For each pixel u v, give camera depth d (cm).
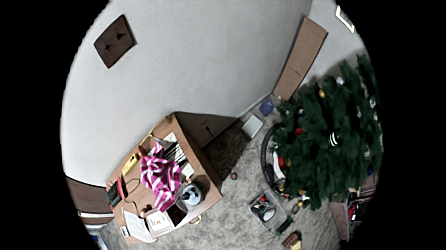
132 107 28.1
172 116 45.1
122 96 21.9
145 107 33.3
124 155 37.1
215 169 103.1
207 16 22.0
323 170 30.8
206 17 22.2
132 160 34.4
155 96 33.9
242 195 91.7
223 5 20.2
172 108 45.5
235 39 37.4
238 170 101.9
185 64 33.5
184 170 35.6
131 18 7.4
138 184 32.2
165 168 34.2
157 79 29.6
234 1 19.7
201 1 15.8
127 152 38.1
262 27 37.5
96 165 20.1
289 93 113.5
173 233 72.9
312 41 45.0
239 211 85.2
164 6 11.4
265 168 95.9
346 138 18.0
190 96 48.6
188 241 70.1
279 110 81.1
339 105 26.5
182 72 35.4
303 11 28.9
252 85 85.3
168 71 30.7
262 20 33.0
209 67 42.6
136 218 25.3
